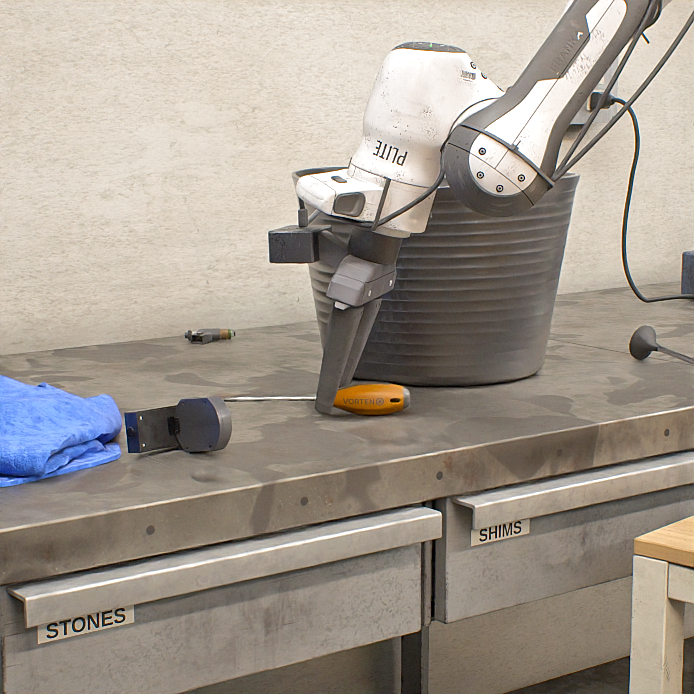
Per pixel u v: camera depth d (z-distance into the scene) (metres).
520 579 1.599
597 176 2.598
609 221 2.628
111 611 1.322
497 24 2.430
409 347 1.782
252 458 1.469
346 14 2.263
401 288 1.762
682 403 1.717
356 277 1.567
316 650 1.457
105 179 2.072
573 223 2.580
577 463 1.608
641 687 1.541
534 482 1.588
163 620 1.354
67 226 2.049
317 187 1.551
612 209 2.629
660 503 1.708
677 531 1.548
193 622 1.373
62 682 1.304
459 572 1.549
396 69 1.542
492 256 1.756
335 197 1.540
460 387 1.803
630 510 1.682
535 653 2.659
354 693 2.437
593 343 2.097
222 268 2.196
